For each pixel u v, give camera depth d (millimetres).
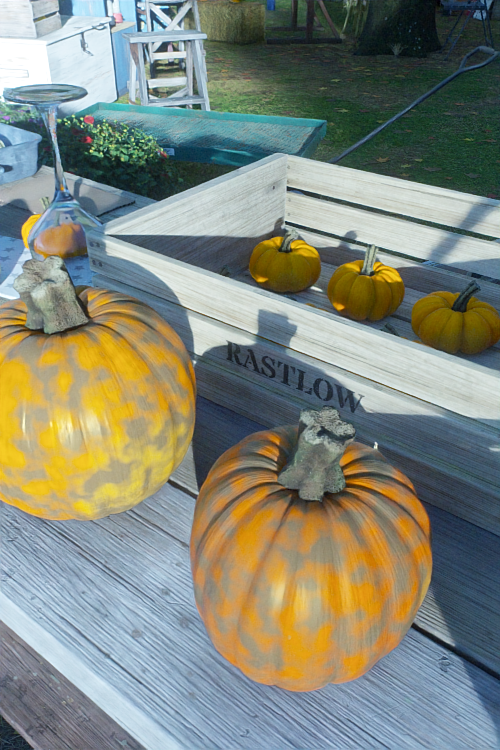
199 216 707
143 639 411
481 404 437
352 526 331
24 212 990
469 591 442
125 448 417
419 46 6577
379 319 704
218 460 395
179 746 359
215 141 3004
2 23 3786
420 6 6483
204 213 712
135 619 422
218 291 537
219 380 589
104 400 407
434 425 469
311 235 838
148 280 584
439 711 376
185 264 554
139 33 3613
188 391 455
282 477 352
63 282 415
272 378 546
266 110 4779
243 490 350
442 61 6372
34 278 419
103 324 435
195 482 524
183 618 423
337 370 506
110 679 389
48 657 430
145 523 488
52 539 475
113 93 4812
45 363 406
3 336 431
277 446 378
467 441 458
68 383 404
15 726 872
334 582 320
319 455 330
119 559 461
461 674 394
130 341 429
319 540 323
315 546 322
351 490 350
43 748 843
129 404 415
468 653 407
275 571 319
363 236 793
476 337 634
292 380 533
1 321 445
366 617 326
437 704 379
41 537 477
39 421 402
